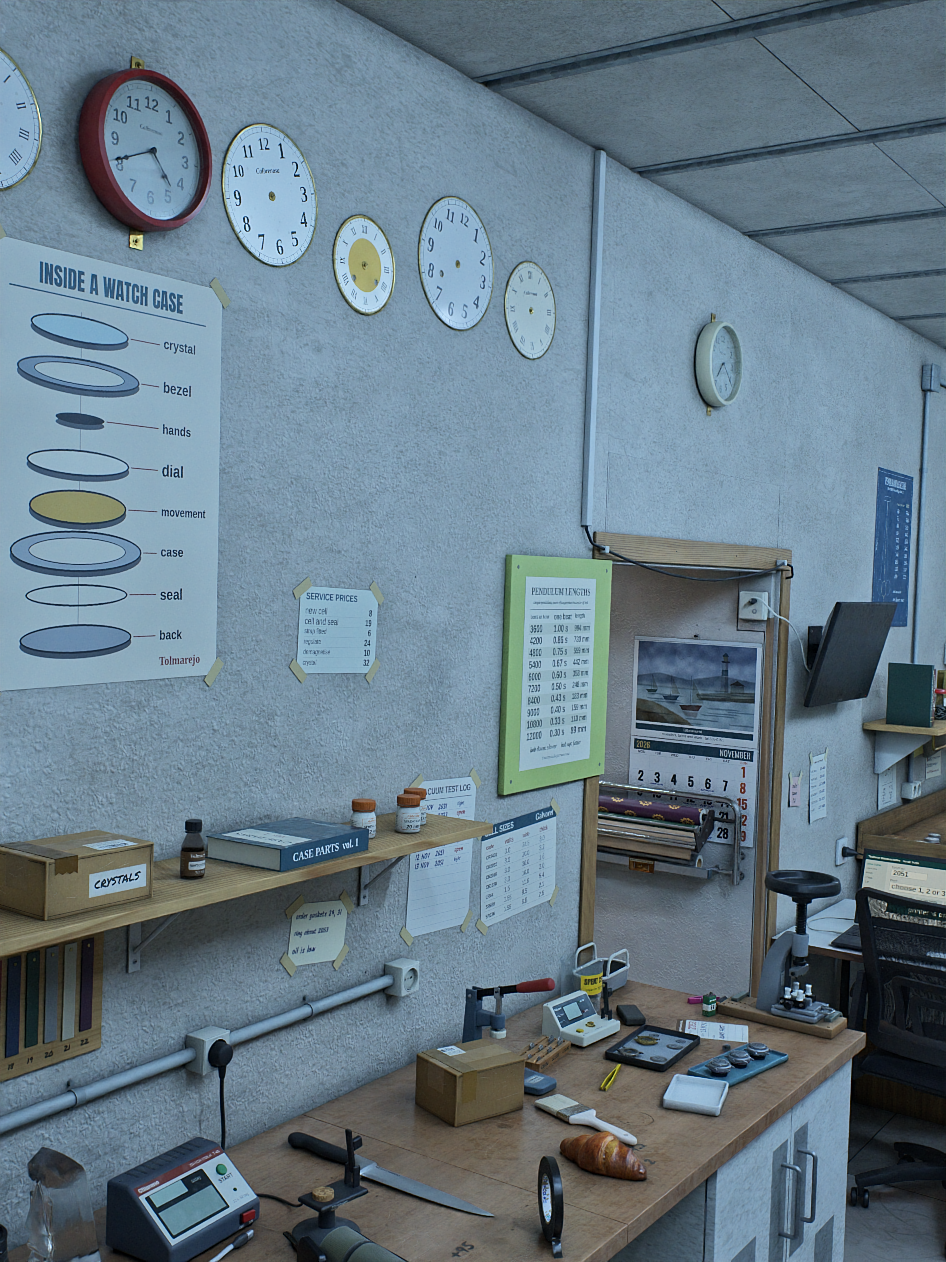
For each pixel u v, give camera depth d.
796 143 2.915
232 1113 2.194
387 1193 2.036
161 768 2.029
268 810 2.229
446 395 2.585
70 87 1.834
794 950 2.867
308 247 2.237
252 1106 2.232
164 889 1.851
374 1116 2.321
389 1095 2.416
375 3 2.275
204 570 2.081
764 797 4.033
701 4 2.236
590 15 2.294
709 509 3.595
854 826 4.708
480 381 2.677
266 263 2.158
